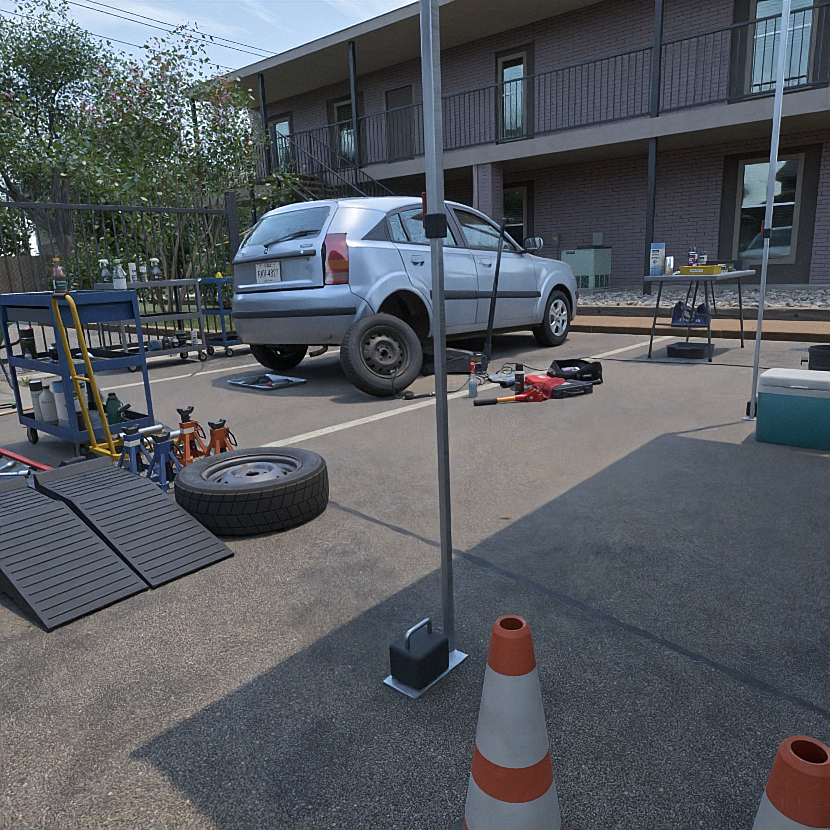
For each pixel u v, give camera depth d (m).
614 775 1.205
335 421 4.014
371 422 3.952
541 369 5.563
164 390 5.297
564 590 1.878
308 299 4.774
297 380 5.432
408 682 1.465
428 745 1.299
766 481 2.686
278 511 2.340
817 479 2.685
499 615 1.761
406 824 1.119
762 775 1.192
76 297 3.167
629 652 1.574
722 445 3.203
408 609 1.810
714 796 1.150
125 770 1.266
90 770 1.269
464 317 5.641
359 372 4.477
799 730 1.299
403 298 5.285
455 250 5.530
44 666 1.614
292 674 1.542
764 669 1.491
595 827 1.098
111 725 1.393
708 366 5.382
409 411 4.202
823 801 0.621
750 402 3.693
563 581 1.930
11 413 4.535
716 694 1.413
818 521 2.277
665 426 3.593
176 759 1.289
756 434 3.248
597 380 4.815
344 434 3.699
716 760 1.231
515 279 6.189
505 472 2.932
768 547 2.095
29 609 1.833
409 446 3.406
